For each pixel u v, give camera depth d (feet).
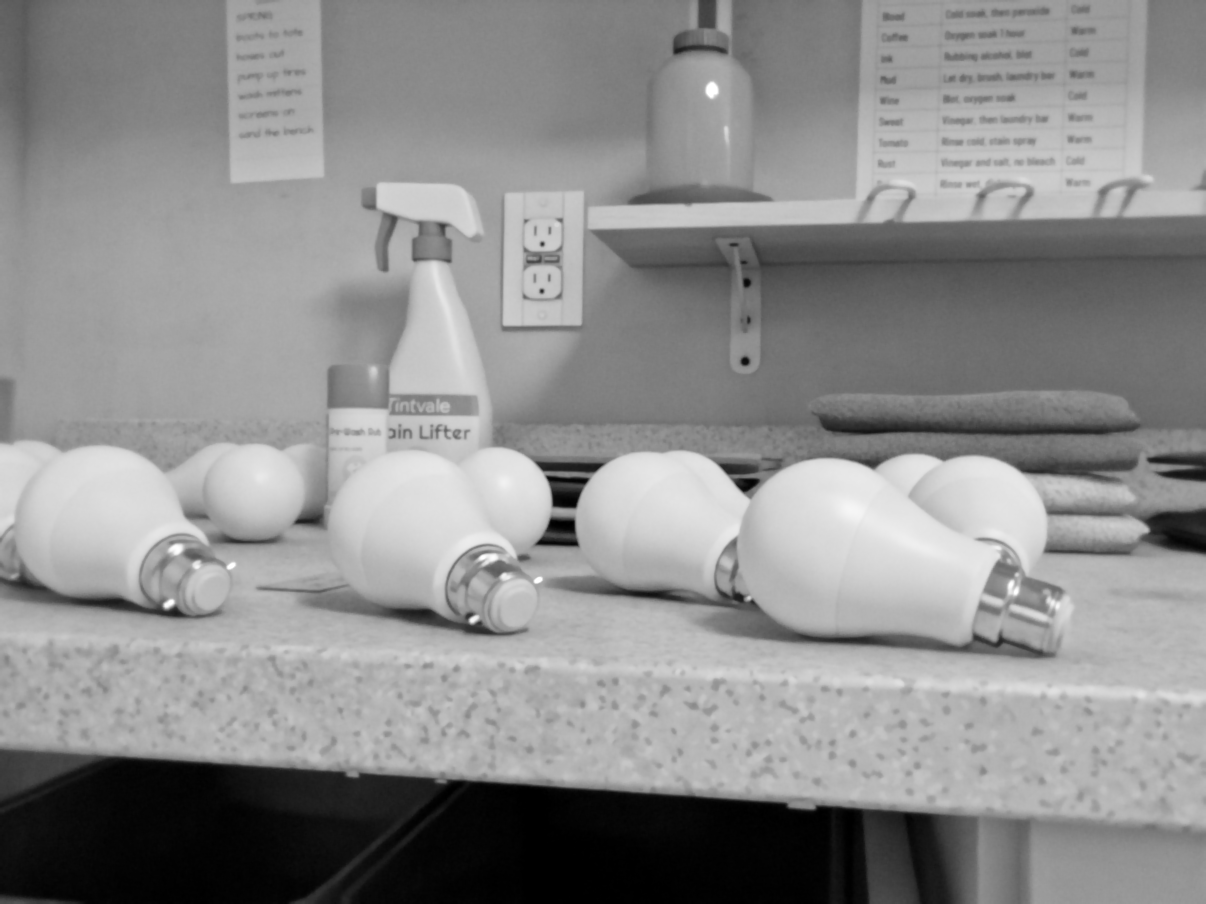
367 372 2.707
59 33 3.626
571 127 3.319
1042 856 1.134
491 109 3.364
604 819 2.602
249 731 1.199
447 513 1.359
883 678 1.084
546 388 3.333
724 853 2.553
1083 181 3.057
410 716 1.166
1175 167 3.017
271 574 1.827
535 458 2.502
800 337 3.197
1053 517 2.372
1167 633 1.356
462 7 3.380
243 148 3.507
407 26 3.412
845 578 1.209
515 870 2.464
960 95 3.116
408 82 3.411
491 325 3.364
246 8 3.505
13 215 3.598
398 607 1.424
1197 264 3.007
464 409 3.011
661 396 3.270
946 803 1.068
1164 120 3.022
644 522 1.564
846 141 3.174
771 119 3.212
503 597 1.258
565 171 3.322
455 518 1.352
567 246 3.303
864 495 1.233
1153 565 2.157
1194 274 3.009
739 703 1.104
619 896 2.592
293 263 3.479
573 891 2.608
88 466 1.459
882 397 2.442
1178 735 1.031
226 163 3.520
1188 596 1.704
